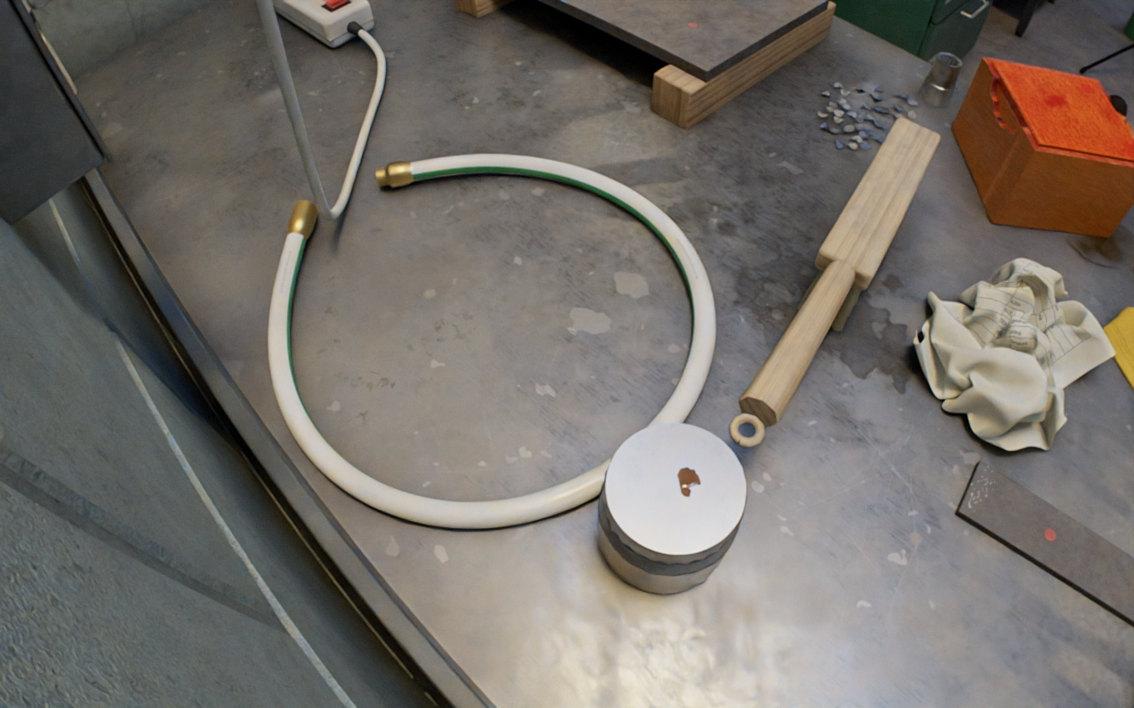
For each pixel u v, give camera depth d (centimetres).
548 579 34.9
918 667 31.4
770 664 32.0
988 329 40.9
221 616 16.1
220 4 72.6
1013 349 39.2
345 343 43.6
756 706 30.9
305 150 38.1
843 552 35.2
